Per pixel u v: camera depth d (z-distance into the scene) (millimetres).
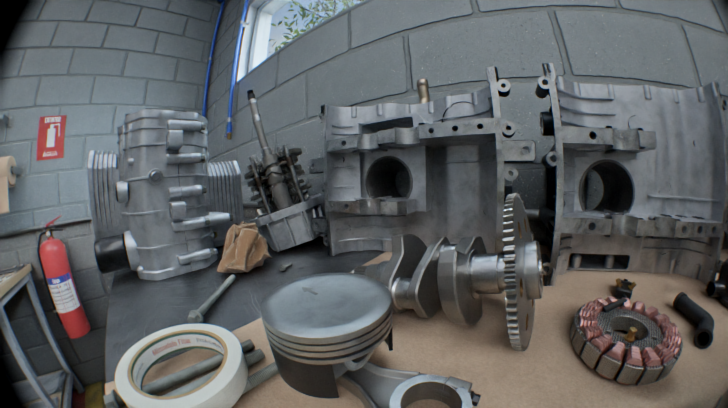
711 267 91
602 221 200
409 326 206
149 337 108
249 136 962
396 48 534
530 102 395
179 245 311
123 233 255
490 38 408
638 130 157
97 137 661
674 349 54
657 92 153
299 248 495
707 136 95
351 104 634
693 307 75
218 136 1188
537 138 401
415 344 178
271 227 444
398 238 247
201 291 260
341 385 133
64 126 443
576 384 94
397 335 193
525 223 189
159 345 110
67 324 372
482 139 311
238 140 1030
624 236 222
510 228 134
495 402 103
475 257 191
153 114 249
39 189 340
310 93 717
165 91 1010
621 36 233
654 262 187
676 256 160
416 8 482
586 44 291
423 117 422
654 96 158
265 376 126
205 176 373
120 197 232
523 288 137
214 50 1244
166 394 79
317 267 379
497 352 152
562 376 106
